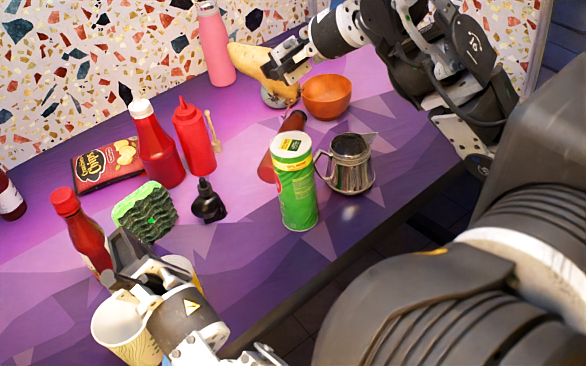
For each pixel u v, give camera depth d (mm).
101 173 933
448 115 487
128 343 566
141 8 1066
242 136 1020
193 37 1191
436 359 161
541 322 171
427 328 173
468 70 482
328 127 1001
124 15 1049
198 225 836
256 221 824
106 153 966
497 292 188
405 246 1661
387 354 175
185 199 893
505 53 967
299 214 761
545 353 146
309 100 970
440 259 210
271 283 722
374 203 818
